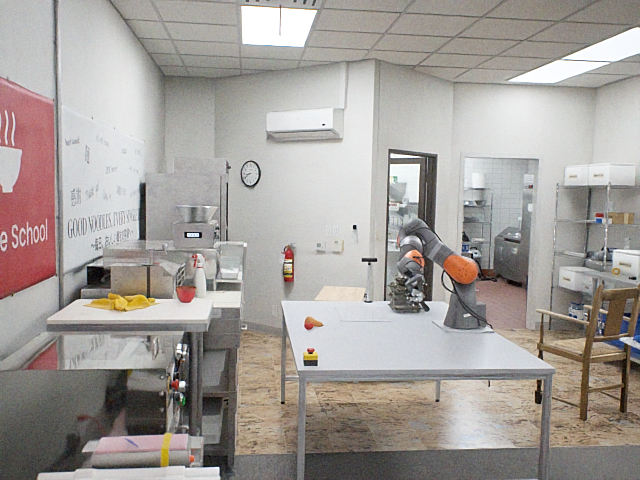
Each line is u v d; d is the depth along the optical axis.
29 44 2.851
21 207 2.733
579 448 4.133
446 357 3.265
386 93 6.354
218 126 7.471
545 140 7.561
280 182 6.955
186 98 7.443
